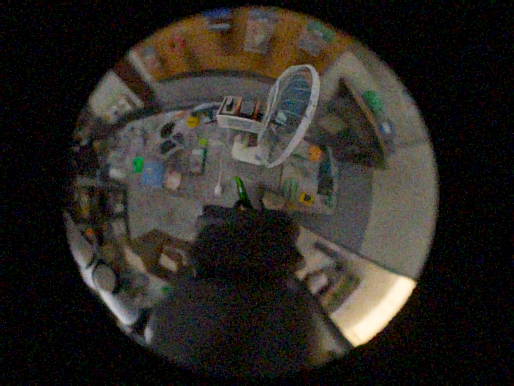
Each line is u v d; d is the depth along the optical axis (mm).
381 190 248
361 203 415
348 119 234
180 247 971
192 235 1203
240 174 449
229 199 445
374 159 290
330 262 1843
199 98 319
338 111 231
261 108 205
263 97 320
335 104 191
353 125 245
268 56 93
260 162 426
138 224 975
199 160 384
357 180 467
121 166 277
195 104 337
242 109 160
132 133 279
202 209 1064
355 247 369
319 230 818
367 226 324
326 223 750
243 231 68
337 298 1049
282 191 553
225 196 441
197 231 83
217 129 418
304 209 588
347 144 414
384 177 220
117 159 253
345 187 592
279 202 440
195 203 1204
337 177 635
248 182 457
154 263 620
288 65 114
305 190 584
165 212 1113
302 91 90
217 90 281
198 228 81
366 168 374
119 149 235
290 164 558
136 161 320
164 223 1109
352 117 206
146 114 270
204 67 128
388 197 188
